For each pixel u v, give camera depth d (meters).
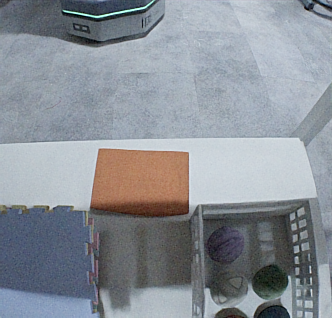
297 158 0.642
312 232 0.434
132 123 0.884
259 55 1.093
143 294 0.479
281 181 0.609
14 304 0.394
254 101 0.956
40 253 0.453
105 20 0.946
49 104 0.913
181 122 0.893
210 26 1.176
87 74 0.987
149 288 0.486
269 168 0.625
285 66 1.073
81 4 0.884
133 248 0.525
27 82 0.967
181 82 0.981
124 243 0.529
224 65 1.041
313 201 0.586
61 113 0.895
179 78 0.990
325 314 0.445
